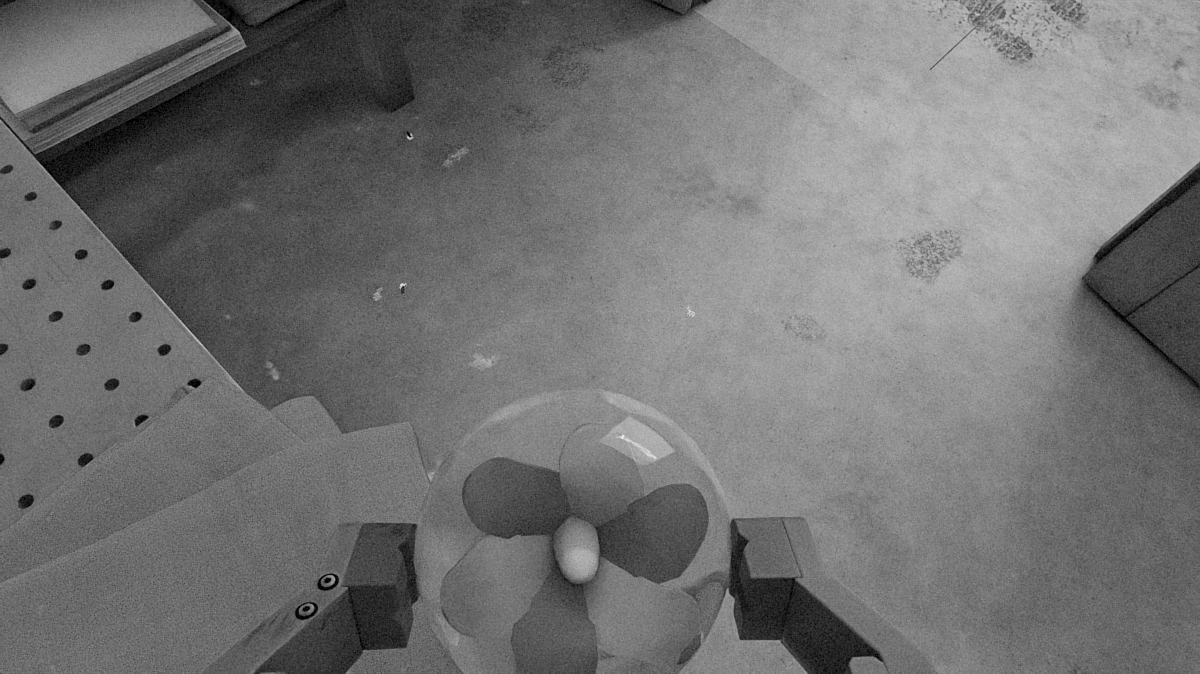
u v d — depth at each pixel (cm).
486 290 123.2
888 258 133.6
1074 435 118.9
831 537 107.3
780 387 118.8
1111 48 168.8
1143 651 103.1
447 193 132.6
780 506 109.0
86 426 31.6
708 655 98.1
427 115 141.5
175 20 110.2
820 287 129.2
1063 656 101.8
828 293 128.7
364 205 129.8
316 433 31.8
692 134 144.8
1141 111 159.0
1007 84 159.8
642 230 132.1
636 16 160.9
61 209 36.9
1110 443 118.7
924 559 106.9
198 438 30.0
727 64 155.7
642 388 116.6
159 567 27.4
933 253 135.0
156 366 33.2
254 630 11.6
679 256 130.0
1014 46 166.3
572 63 151.9
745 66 155.8
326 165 133.5
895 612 102.8
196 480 29.5
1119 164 150.4
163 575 27.3
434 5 157.2
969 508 111.3
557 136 141.6
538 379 115.9
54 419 31.9
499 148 138.9
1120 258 125.2
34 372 32.6
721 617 100.6
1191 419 122.2
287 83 142.6
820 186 140.8
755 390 118.1
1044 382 123.3
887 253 134.1
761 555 13.5
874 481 112.2
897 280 131.3
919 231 137.3
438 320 119.7
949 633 102.0
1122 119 157.2
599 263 127.8
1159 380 125.4
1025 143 151.2
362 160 134.7
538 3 160.3
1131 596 106.7
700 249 131.1
